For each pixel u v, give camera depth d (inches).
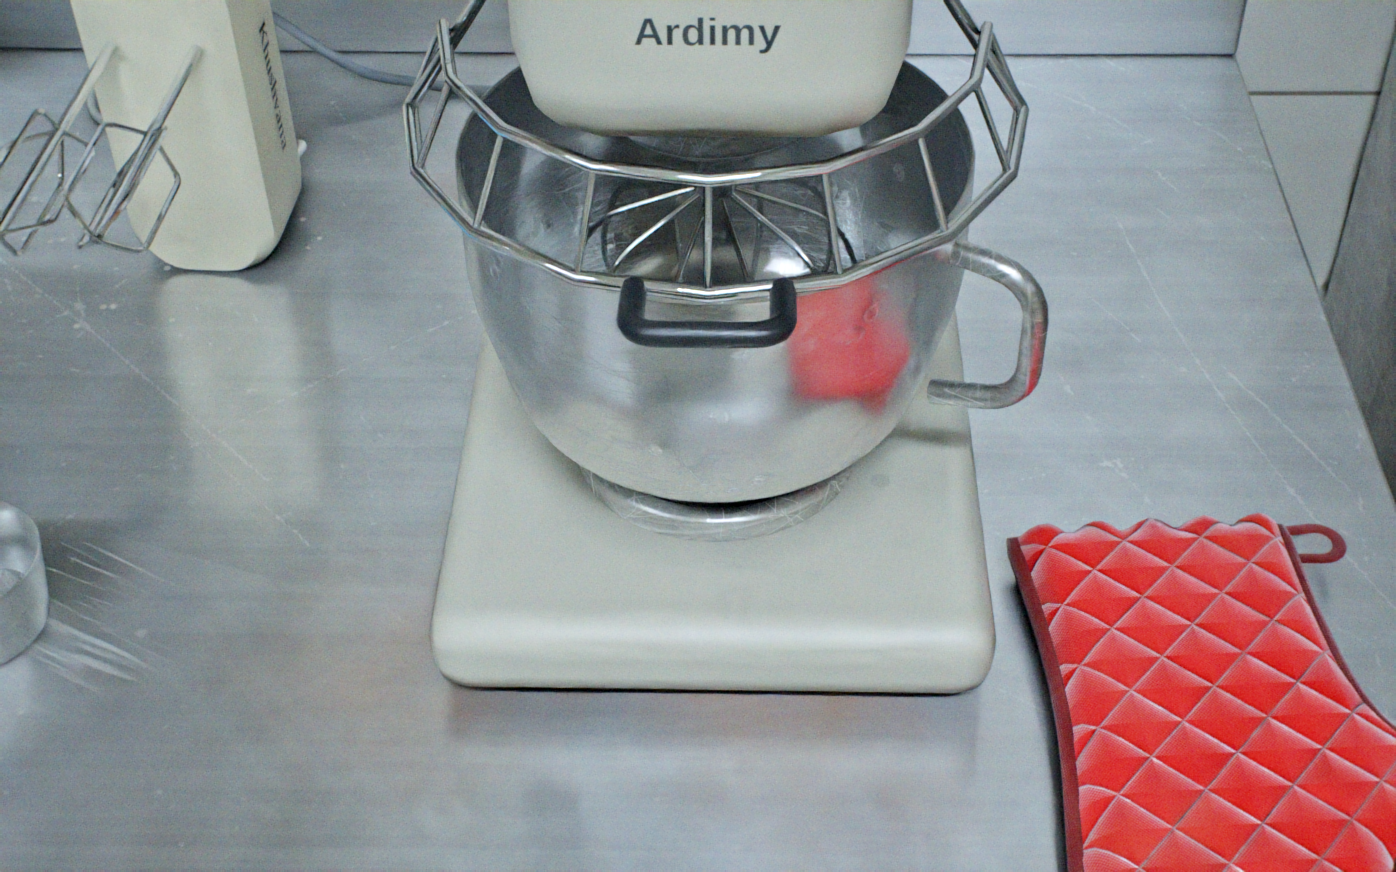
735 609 29.80
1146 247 40.01
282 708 30.90
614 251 33.49
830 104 24.04
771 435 27.68
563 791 29.57
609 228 33.29
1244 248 39.93
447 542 31.38
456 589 30.27
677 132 24.60
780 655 29.65
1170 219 40.74
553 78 23.97
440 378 37.08
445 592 30.33
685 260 28.48
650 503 30.93
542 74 24.01
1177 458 35.11
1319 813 27.78
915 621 29.63
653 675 29.95
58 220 41.18
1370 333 47.17
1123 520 33.91
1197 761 28.50
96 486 34.89
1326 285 51.23
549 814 29.25
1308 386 36.59
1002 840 28.79
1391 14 45.91
